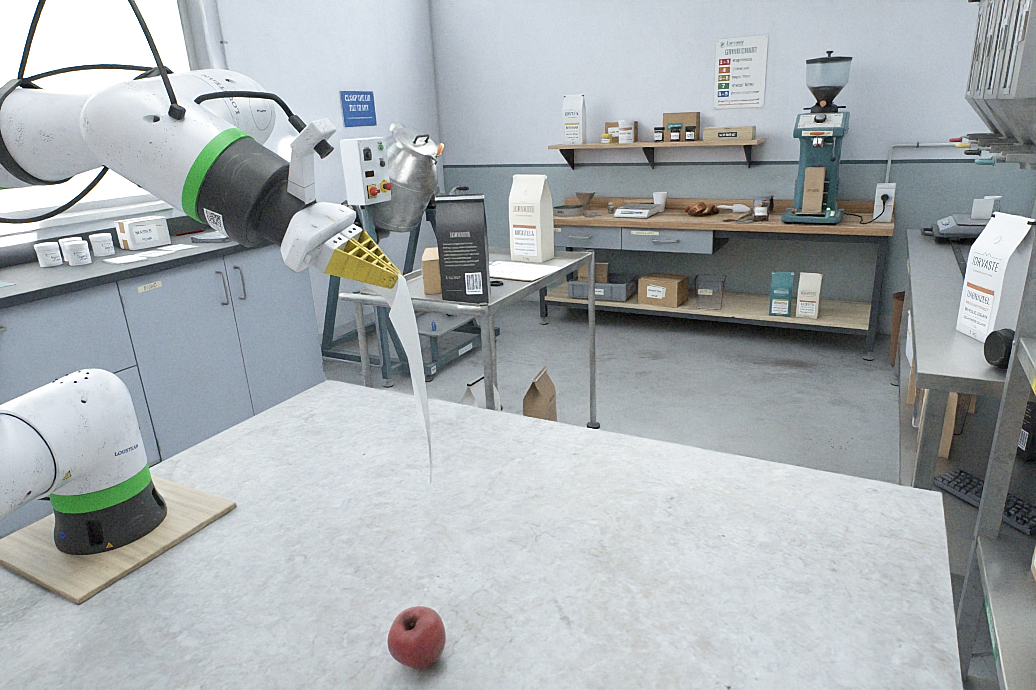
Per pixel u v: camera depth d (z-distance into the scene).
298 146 0.645
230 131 0.662
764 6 3.864
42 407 0.896
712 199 4.315
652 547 0.957
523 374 3.750
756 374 3.588
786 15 3.826
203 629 0.842
